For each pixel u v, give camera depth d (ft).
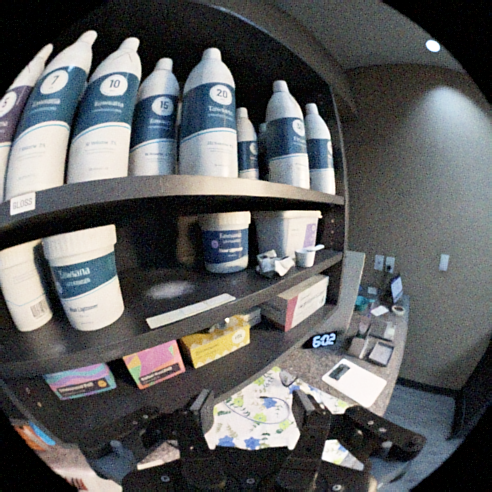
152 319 0.632
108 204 0.495
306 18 1.219
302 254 1.200
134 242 1.301
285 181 1.045
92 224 1.046
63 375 0.498
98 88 0.314
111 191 0.417
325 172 1.293
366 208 3.979
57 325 0.461
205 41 0.666
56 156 0.300
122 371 0.885
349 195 4.262
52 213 0.334
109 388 0.703
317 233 1.776
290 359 2.232
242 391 1.742
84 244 0.450
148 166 0.671
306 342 2.378
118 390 0.720
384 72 2.058
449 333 2.247
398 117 2.503
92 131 0.371
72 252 0.418
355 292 2.379
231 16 0.411
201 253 1.729
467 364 1.417
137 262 1.339
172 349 0.924
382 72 2.104
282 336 1.348
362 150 3.626
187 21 0.405
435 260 2.698
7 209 0.171
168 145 0.709
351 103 2.985
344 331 2.421
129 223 1.250
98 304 0.517
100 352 0.429
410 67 1.301
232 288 0.934
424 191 2.655
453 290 2.275
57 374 0.469
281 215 1.275
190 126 0.632
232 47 0.773
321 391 1.603
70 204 0.337
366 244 4.160
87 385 0.601
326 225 1.683
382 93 2.495
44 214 0.299
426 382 2.525
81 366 0.372
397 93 2.161
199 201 0.994
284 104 0.917
